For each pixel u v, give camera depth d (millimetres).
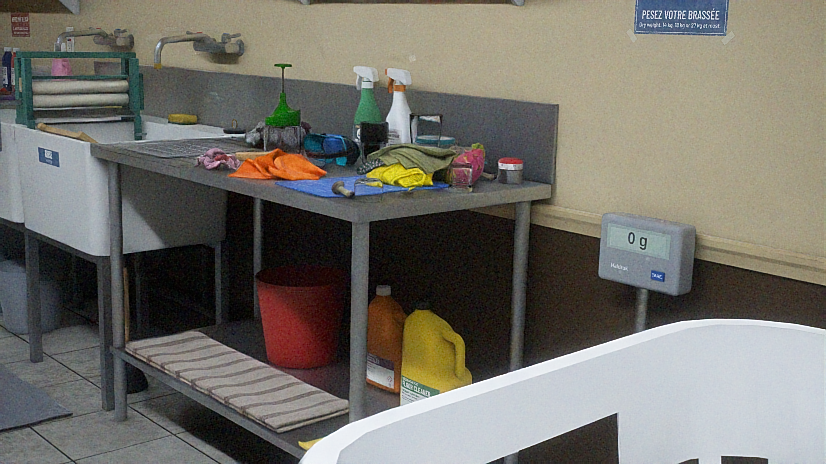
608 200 2466
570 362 587
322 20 3239
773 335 672
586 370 595
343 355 3224
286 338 3058
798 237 2110
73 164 3261
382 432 487
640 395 633
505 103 2670
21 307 4127
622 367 619
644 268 2292
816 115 2053
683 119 2286
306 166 2593
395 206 2248
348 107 3167
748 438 678
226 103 3698
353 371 2304
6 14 5214
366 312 2285
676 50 2280
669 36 2290
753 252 2170
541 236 2641
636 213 2409
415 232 3011
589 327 2553
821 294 2085
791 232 2120
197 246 3806
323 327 3067
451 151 2545
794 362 669
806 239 2097
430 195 2358
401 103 2866
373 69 2963
